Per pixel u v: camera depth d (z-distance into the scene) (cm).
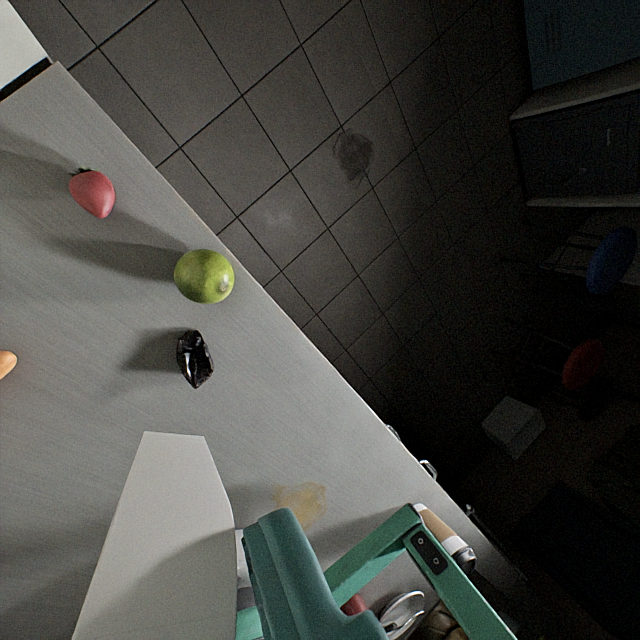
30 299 22.5
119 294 24.6
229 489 36.1
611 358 237.4
